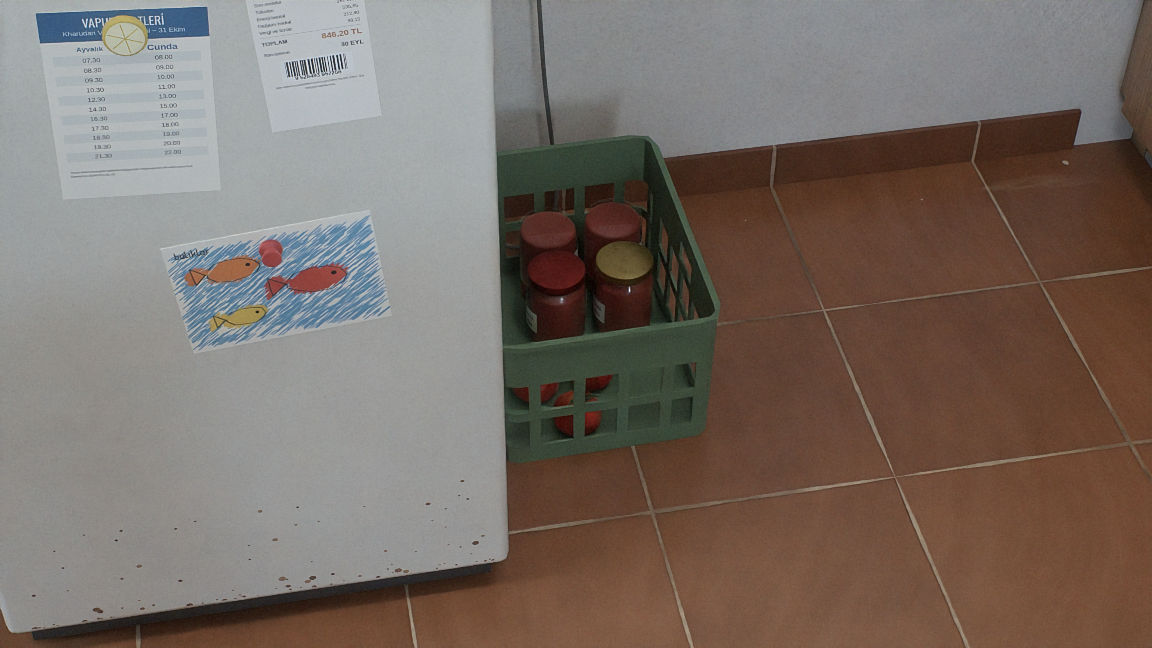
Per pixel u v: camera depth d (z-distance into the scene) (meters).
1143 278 2.759
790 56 2.757
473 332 2.009
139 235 1.833
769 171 2.890
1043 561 2.369
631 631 2.285
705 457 2.495
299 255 1.888
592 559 2.367
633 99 2.755
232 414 2.024
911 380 2.602
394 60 1.749
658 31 2.680
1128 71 2.889
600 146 2.637
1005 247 2.808
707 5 2.666
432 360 2.026
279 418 2.042
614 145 2.641
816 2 2.699
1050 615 2.307
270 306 1.927
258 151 1.791
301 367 1.996
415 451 2.119
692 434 2.520
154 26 1.674
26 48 1.666
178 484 2.082
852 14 2.726
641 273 2.567
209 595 2.220
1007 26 2.798
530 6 2.609
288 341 1.966
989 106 2.899
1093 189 2.909
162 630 2.283
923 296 2.728
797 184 2.915
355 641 2.272
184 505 2.107
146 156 1.769
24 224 1.797
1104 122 2.969
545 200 2.842
